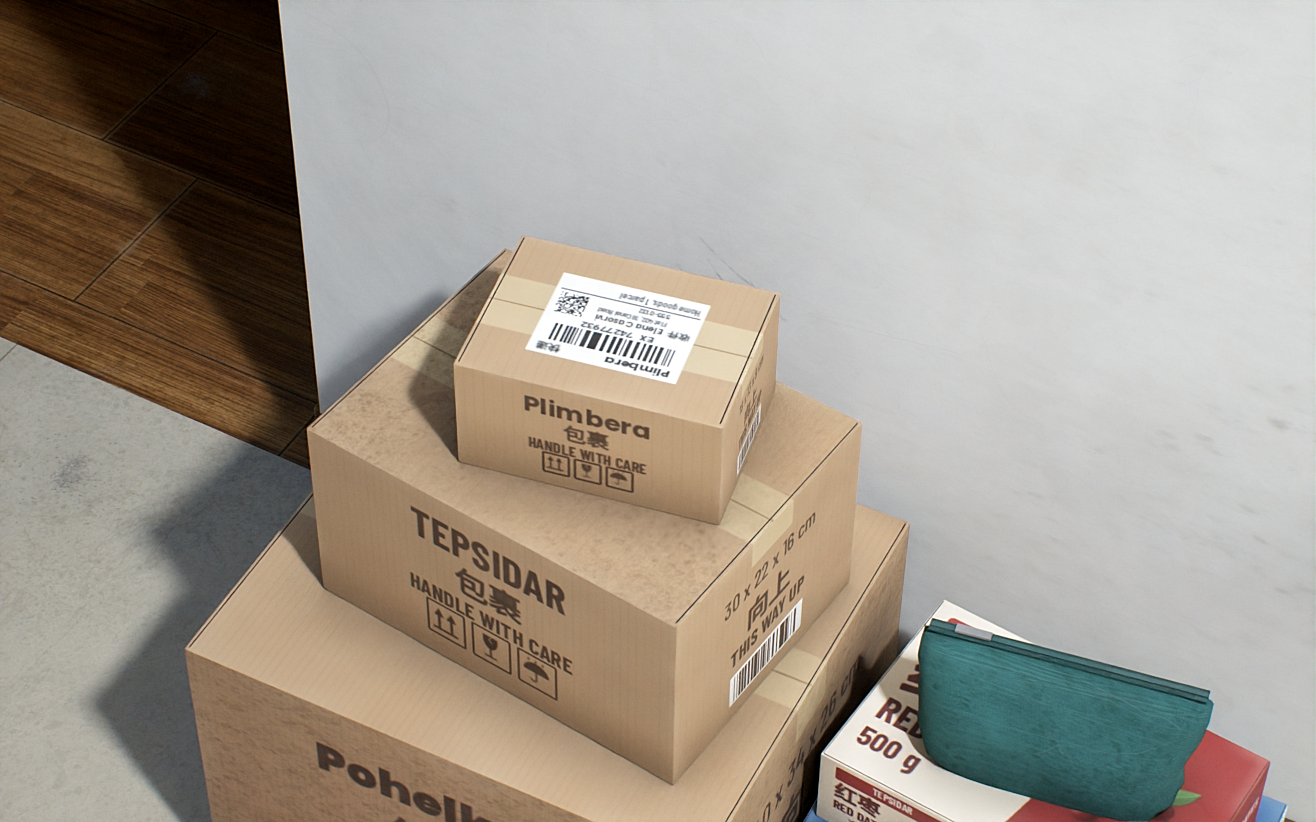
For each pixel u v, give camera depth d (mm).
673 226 2053
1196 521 1980
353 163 2185
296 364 2563
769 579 1903
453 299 2009
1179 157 1786
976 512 2085
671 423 1809
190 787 2234
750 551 1853
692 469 1832
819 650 1998
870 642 2093
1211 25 1711
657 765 1911
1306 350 1834
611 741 1927
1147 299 1873
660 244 2072
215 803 2112
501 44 2023
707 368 1835
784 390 1950
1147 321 1885
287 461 2479
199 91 2829
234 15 2914
